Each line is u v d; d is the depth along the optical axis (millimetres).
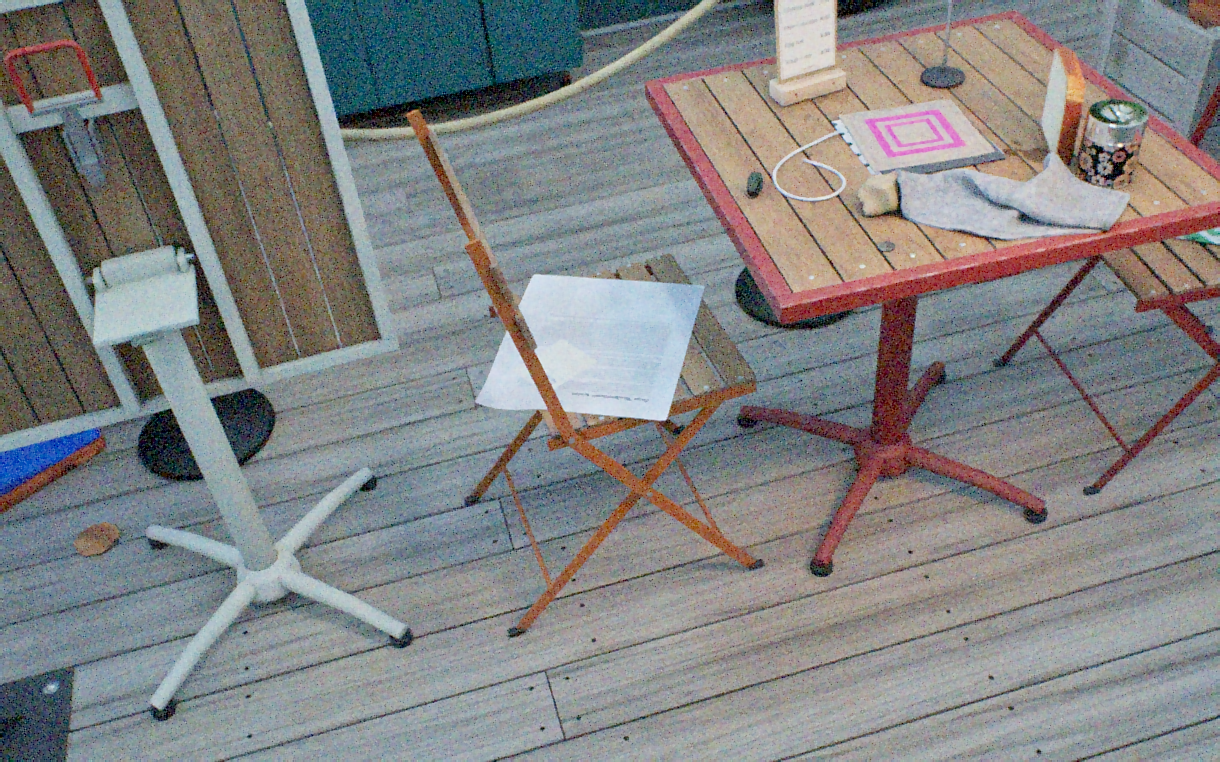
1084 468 2227
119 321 1692
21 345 1808
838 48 2021
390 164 3378
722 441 2374
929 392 2428
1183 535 2082
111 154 1678
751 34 3801
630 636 2028
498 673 1995
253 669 2049
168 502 2388
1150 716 1820
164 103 1658
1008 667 1911
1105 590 2009
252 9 1619
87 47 1585
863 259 1547
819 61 1881
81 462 2500
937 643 1958
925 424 2357
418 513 2299
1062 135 1641
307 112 1727
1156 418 2310
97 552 2288
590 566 2156
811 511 2208
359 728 1937
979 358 2494
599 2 3839
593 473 2345
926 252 1546
